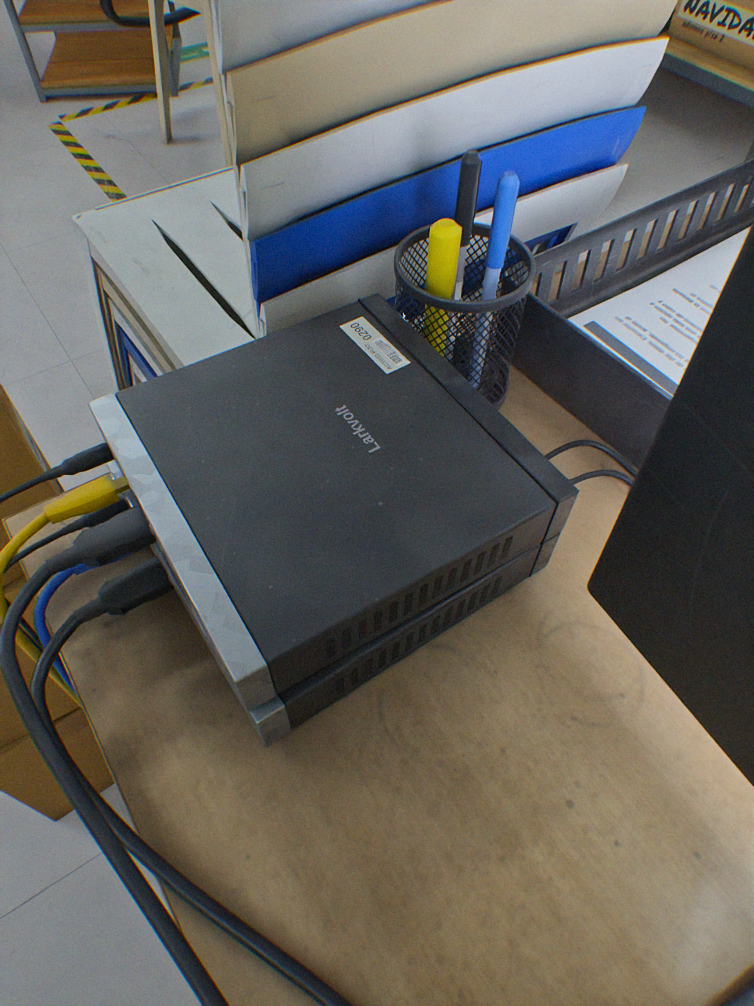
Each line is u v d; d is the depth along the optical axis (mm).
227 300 714
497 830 296
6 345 1590
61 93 2333
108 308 869
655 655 230
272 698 292
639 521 204
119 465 332
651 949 270
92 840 960
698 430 166
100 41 2519
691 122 2325
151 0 1870
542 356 440
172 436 333
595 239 470
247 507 308
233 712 326
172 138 2208
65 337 1610
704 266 534
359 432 336
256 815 298
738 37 1971
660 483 187
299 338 378
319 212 436
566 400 442
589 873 286
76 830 968
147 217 801
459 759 314
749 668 188
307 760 313
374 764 312
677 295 512
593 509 402
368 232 444
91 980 863
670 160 2163
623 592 231
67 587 366
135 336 807
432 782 308
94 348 1587
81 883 928
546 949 270
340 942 270
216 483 316
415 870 286
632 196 2028
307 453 327
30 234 1867
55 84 2313
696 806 303
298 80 348
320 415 343
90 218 796
